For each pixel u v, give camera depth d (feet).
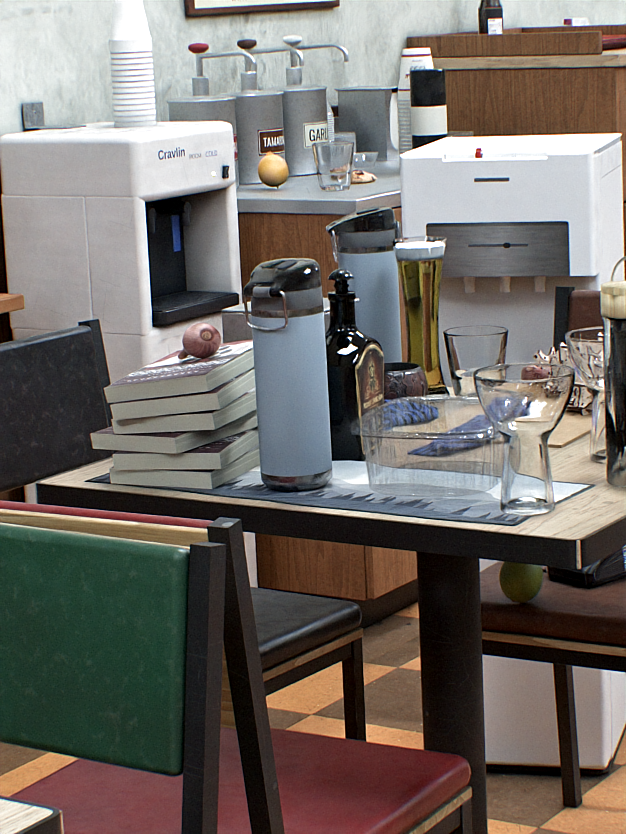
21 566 6.436
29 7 13.881
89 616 6.302
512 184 11.097
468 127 17.638
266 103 15.056
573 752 11.253
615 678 11.996
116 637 6.251
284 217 14.035
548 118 17.239
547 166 11.031
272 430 7.942
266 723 6.588
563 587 9.932
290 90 15.474
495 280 11.536
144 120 13.593
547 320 11.486
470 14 18.659
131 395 8.159
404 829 7.429
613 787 11.592
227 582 6.399
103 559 6.262
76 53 14.306
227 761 7.889
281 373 7.878
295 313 7.833
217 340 8.348
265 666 9.312
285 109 15.521
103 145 13.052
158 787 7.660
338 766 7.787
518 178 11.082
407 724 12.737
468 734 8.805
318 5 16.585
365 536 7.570
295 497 7.909
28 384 10.026
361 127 16.642
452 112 17.689
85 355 10.340
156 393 8.118
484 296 11.562
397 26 17.668
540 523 7.381
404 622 14.774
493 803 11.449
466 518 7.485
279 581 14.632
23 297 13.036
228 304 13.764
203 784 6.143
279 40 16.268
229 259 13.890
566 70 17.073
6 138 13.460
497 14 18.336
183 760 6.184
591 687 11.620
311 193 14.263
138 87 13.547
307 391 7.901
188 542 6.419
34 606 6.416
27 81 13.919
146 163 13.026
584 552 7.158
